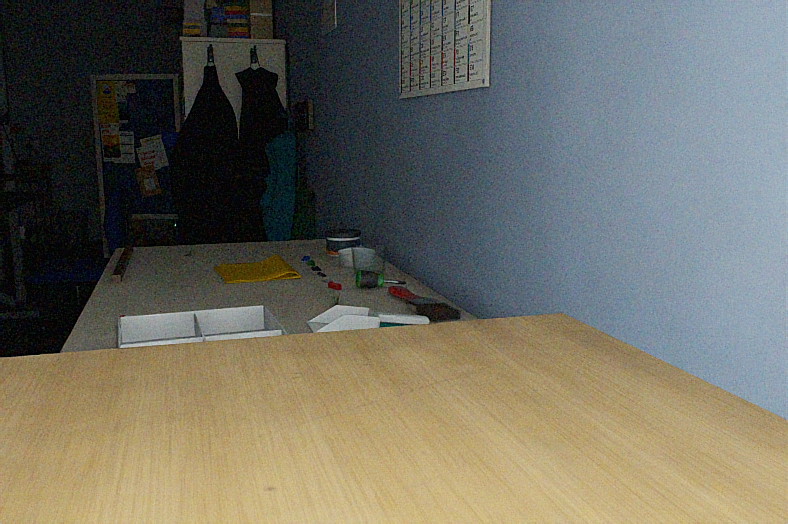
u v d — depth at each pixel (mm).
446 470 409
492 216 1072
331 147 2189
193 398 521
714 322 630
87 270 3889
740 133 589
